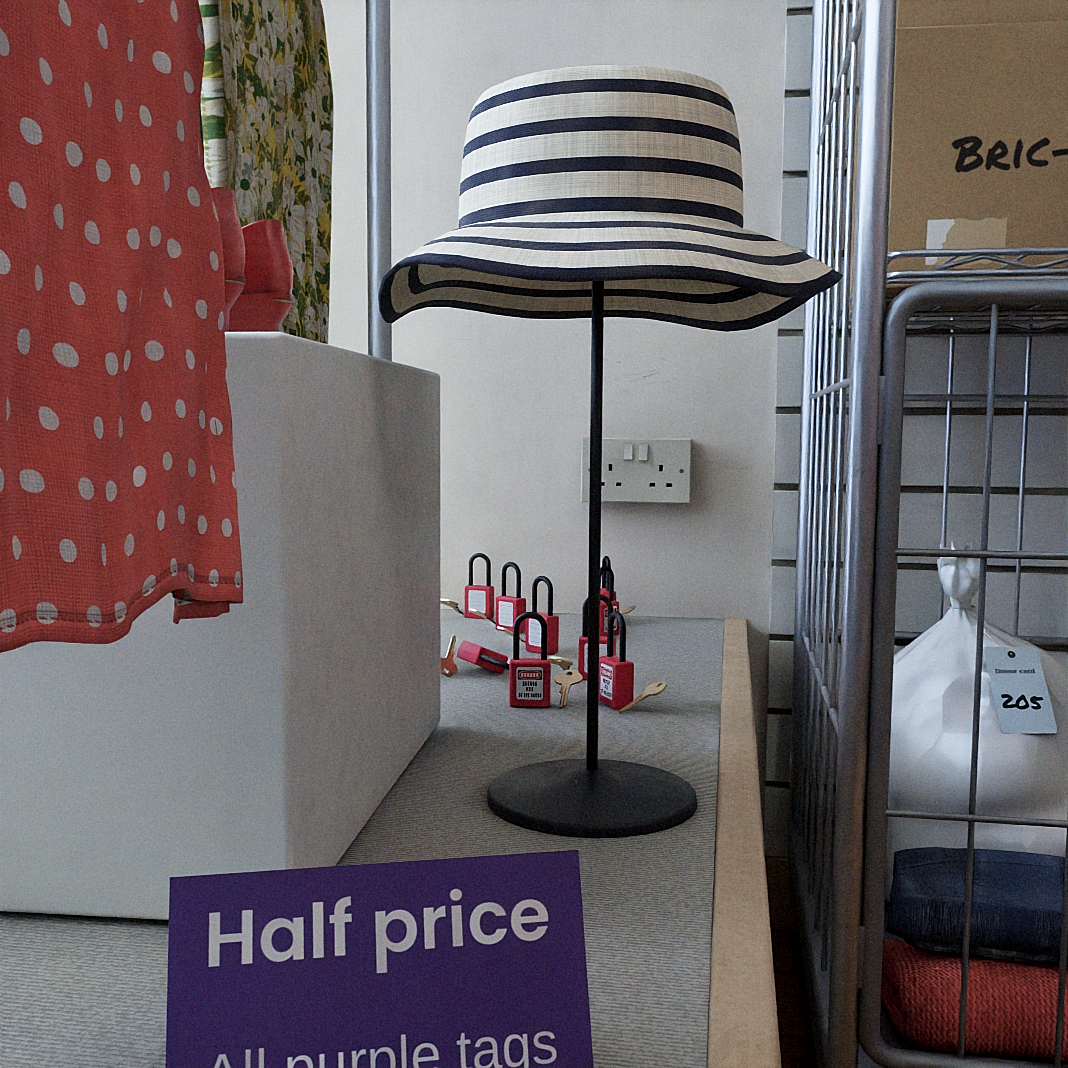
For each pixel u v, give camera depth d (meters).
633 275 0.604
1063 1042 0.884
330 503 0.613
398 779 0.811
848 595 0.840
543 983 0.413
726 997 0.500
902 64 1.044
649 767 0.816
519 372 1.528
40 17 0.334
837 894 0.863
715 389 1.485
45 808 0.567
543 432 1.530
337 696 0.633
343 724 0.647
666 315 0.849
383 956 0.405
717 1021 0.479
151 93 0.398
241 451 0.539
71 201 0.351
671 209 0.655
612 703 1.016
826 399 1.181
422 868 0.416
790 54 1.413
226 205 0.674
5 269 0.314
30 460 0.333
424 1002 0.403
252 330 0.777
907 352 1.422
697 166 0.661
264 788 0.554
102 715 0.559
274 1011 0.394
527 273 0.615
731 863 0.654
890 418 0.821
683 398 1.493
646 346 1.495
